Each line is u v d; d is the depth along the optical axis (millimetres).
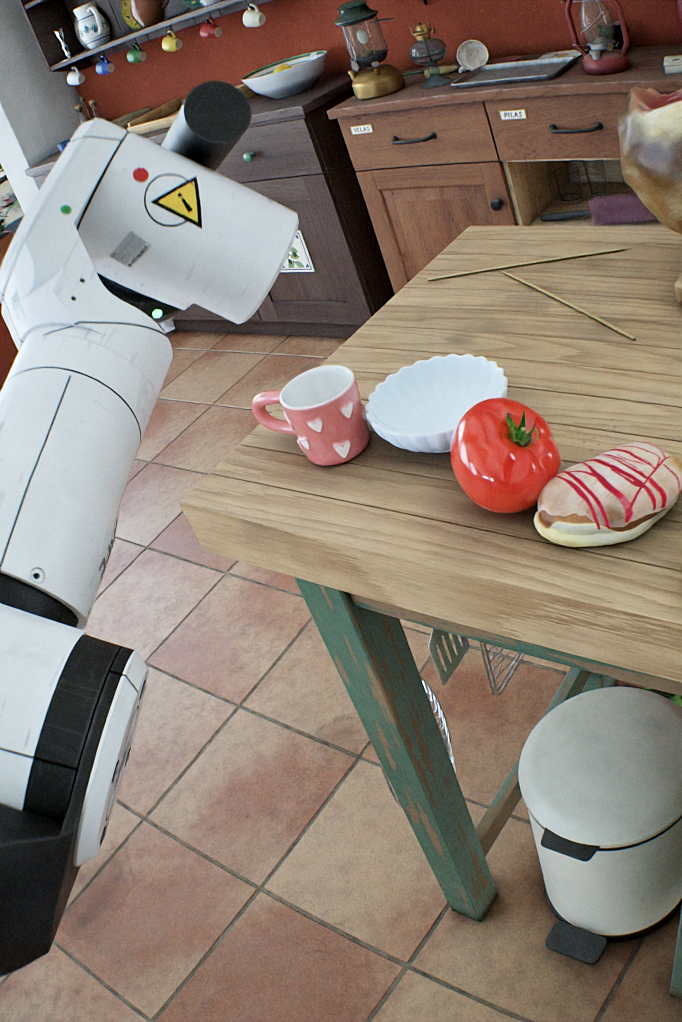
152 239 381
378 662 858
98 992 1329
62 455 313
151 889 1489
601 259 918
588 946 1109
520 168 2181
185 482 2586
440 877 1190
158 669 1976
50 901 225
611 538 564
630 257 902
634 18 1960
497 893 1270
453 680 1673
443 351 860
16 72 3200
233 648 1952
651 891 1031
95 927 1449
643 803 936
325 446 743
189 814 1610
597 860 969
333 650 878
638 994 1052
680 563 539
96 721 242
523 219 2231
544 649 672
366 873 1390
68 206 346
